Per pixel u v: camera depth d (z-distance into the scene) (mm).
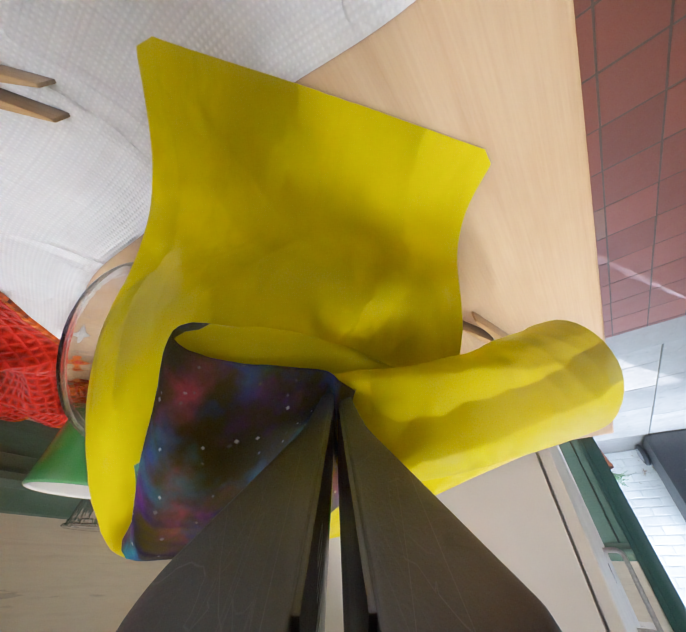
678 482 2440
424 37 99
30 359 222
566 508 392
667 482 2596
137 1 93
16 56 104
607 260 1236
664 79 780
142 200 144
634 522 1199
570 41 99
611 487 1294
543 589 364
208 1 93
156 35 99
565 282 181
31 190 141
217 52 102
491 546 416
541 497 413
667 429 2653
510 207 144
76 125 120
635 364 1839
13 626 313
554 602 352
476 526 440
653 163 940
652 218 1085
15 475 337
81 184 139
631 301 1416
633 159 932
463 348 236
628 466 3057
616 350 1727
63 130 122
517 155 126
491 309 201
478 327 213
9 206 148
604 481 1317
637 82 786
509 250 163
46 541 353
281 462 60
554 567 368
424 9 94
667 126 861
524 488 430
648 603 575
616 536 1226
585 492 1351
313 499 50
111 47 102
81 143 125
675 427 2613
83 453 232
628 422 2546
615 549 638
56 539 360
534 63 103
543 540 388
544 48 100
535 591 367
